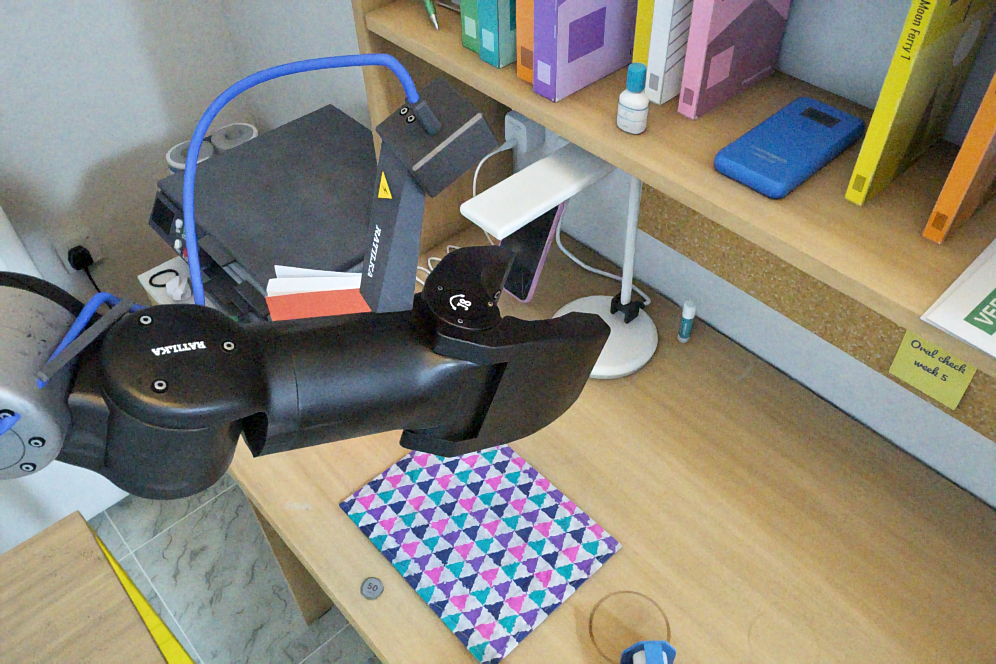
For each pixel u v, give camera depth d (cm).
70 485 162.0
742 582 84.2
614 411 100.2
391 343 40.5
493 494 91.8
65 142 174.0
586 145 74.5
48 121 169.2
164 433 33.4
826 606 82.2
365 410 39.5
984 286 58.1
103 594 82.0
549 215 101.6
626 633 80.7
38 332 33.3
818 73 77.8
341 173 132.5
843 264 60.5
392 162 38.0
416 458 95.5
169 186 131.2
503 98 80.3
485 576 84.9
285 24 162.2
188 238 38.3
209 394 33.7
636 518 89.8
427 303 42.4
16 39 156.9
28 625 79.9
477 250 49.4
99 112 175.6
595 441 97.2
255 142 139.5
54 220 181.5
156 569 167.0
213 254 119.8
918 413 91.6
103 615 80.4
